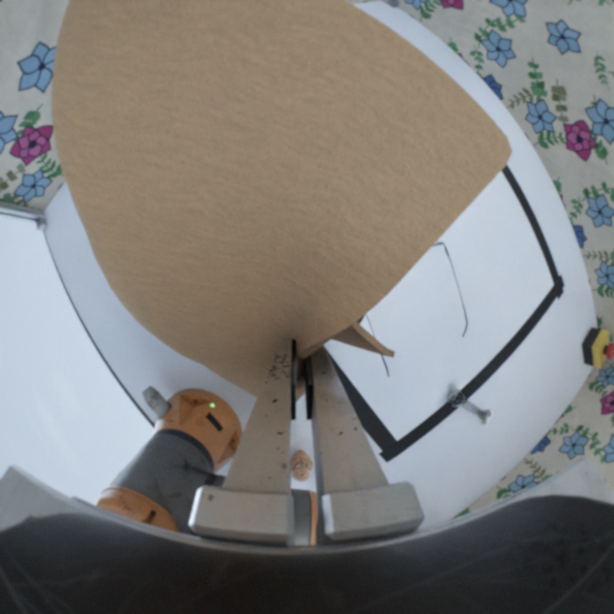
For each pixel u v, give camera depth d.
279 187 0.063
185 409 0.279
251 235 0.075
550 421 0.373
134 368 0.311
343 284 0.086
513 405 0.355
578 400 0.356
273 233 0.076
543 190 0.312
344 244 0.077
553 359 0.352
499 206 0.312
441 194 0.062
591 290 0.342
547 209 0.317
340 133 0.053
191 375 0.316
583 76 0.101
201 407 0.288
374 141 0.054
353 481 0.050
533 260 0.326
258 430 0.064
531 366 0.348
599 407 0.289
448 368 0.335
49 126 0.159
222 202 0.064
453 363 0.335
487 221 0.314
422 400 0.339
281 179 0.062
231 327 0.110
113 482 0.142
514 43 0.158
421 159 0.056
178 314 0.095
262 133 0.051
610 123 0.114
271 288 0.096
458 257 0.317
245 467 0.052
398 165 0.058
